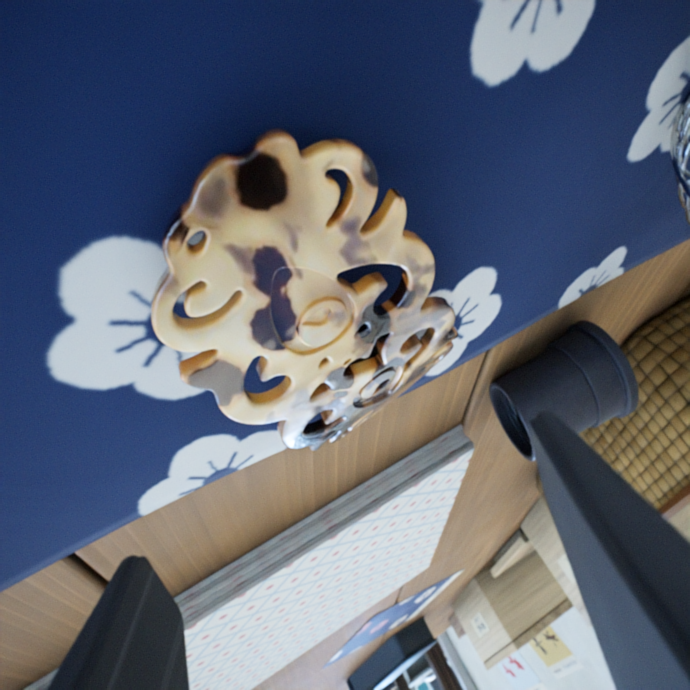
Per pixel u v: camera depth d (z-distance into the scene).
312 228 0.083
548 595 0.632
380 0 0.075
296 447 0.129
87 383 0.096
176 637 0.067
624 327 0.254
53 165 0.067
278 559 0.194
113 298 0.086
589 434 0.311
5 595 0.130
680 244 0.215
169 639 0.065
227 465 0.142
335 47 0.077
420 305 0.108
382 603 0.429
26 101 0.061
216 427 0.127
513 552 0.567
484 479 0.317
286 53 0.073
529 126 0.112
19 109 0.061
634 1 0.103
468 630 0.715
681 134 0.130
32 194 0.068
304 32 0.073
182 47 0.066
